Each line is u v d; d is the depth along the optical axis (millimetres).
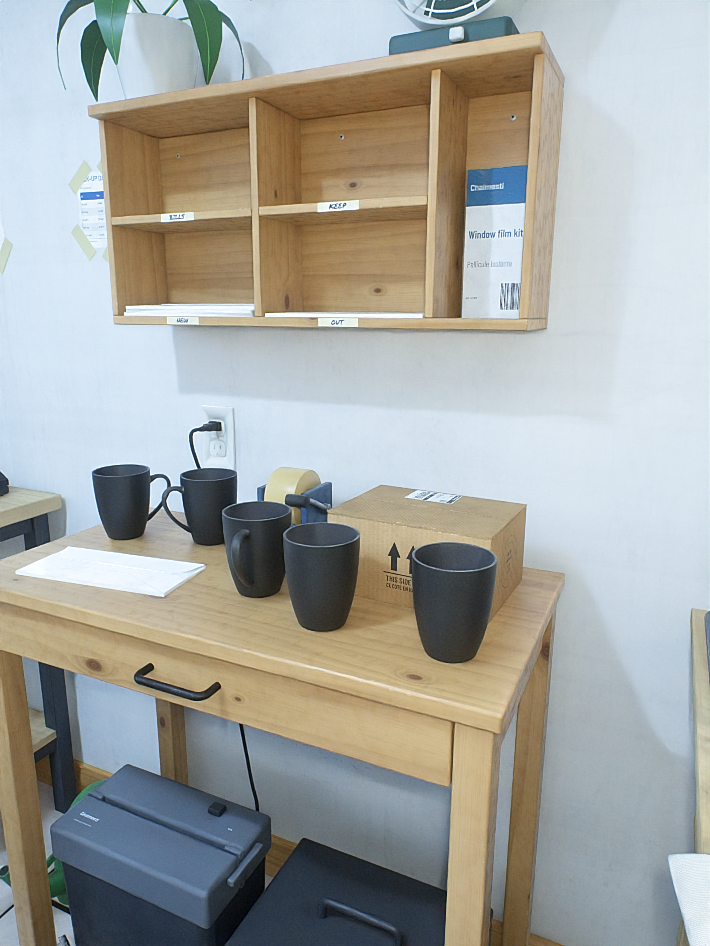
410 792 1193
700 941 403
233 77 1052
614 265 878
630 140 841
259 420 1165
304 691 730
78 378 1326
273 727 760
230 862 987
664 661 957
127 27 944
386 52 945
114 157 1031
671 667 954
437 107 797
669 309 862
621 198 859
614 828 1042
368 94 883
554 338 929
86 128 1192
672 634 944
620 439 920
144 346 1239
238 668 764
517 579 906
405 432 1053
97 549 1042
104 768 1546
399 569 836
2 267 1350
